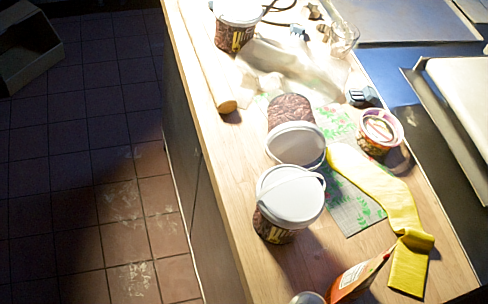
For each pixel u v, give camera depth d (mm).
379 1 1469
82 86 2182
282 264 836
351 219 918
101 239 1727
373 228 916
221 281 1150
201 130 998
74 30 2424
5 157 1861
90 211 1788
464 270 887
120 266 1675
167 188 1918
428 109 1014
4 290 1519
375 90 1143
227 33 1110
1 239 1637
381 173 995
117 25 2503
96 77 2233
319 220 907
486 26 1542
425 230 934
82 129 2026
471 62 1128
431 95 1064
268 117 988
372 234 907
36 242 1662
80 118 2062
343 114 1097
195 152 1223
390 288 839
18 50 2245
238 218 880
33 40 2308
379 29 1360
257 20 1081
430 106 1027
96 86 2197
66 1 2577
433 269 878
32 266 1600
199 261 1458
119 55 2355
